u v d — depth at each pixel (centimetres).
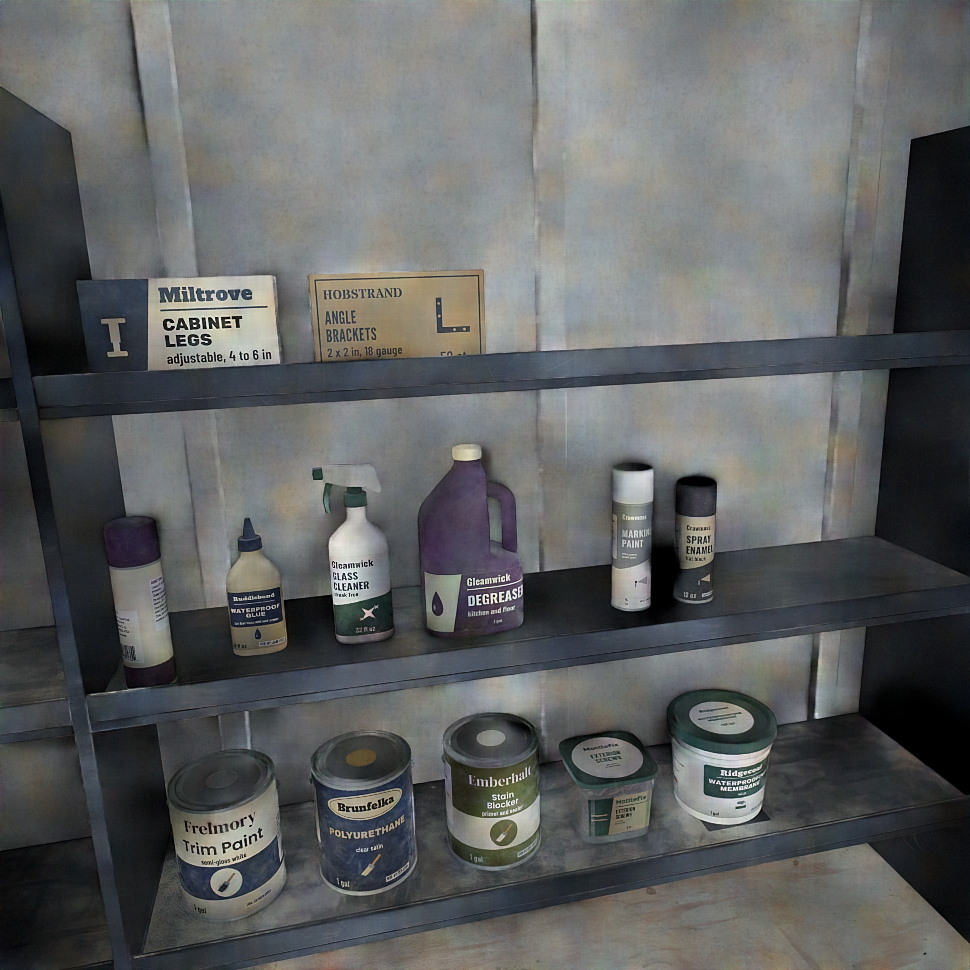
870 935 150.6
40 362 94.6
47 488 94.1
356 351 106.8
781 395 156.1
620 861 131.8
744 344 109.8
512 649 112.7
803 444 159.7
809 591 136.4
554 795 149.0
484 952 149.4
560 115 131.7
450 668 111.2
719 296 148.5
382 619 121.3
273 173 126.9
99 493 115.5
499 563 120.8
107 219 123.2
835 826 133.7
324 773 125.5
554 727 158.5
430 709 154.8
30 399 91.5
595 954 148.2
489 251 137.2
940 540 146.8
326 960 148.6
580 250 140.7
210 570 136.2
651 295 145.5
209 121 123.2
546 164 133.1
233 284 101.5
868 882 163.6
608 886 126.1
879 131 144.8
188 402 95.4
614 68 134.8
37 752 139.8
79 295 97.9
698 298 147.7
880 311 156.7
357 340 106.5
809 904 158.4
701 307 148.2
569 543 153.3
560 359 104.5
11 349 89.9
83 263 117.3
